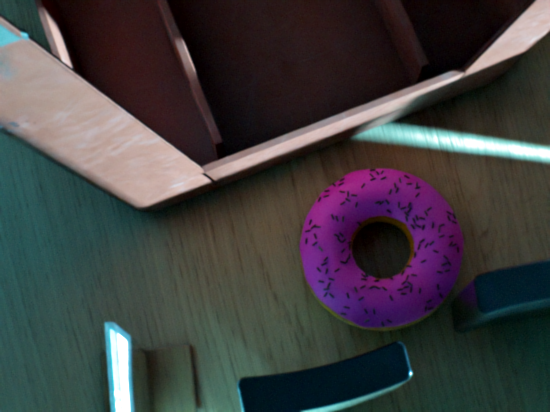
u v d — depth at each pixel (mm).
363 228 762
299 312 747
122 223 765
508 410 726
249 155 695
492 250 756
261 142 767
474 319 657
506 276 635
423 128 781
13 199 771
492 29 787
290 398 619
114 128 505
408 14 791
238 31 790
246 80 780
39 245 762
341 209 729
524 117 782
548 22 655
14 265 758
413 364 736
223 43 787
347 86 777
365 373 622
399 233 760
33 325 747
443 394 730
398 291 715
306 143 732
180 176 675
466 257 755
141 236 763
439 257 720
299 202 767
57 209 769
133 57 786
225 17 793
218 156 743
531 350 737
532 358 735
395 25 757
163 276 755
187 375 728
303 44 786
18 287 754
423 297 714
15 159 779
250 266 756
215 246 760
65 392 734
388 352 625
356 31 788
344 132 747
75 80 415
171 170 647
